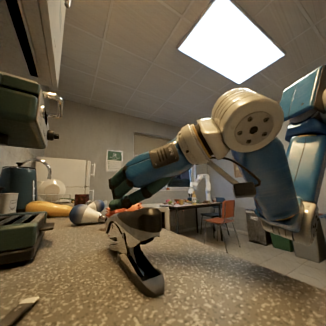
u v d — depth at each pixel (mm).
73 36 1653
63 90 2521
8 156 1094
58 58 617
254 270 181
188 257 220
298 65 2113
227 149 201
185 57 1946
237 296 138
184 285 155
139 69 2122
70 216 442
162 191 3534
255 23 1530
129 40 1711
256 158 209
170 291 147
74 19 1491
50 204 605
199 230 3787
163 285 147
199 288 150
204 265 195
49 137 360
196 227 3876
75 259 221
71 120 2773
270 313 118
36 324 113
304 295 137
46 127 348
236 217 3553
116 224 235
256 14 1481
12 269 196
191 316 117
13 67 546
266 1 1381
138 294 143
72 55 1882
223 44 1740
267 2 1389
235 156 240
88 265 202
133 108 3116
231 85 2491
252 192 195
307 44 1806
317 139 385
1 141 272
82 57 1913
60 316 120
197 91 2623
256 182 235
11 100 222
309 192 345
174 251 242
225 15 1450
